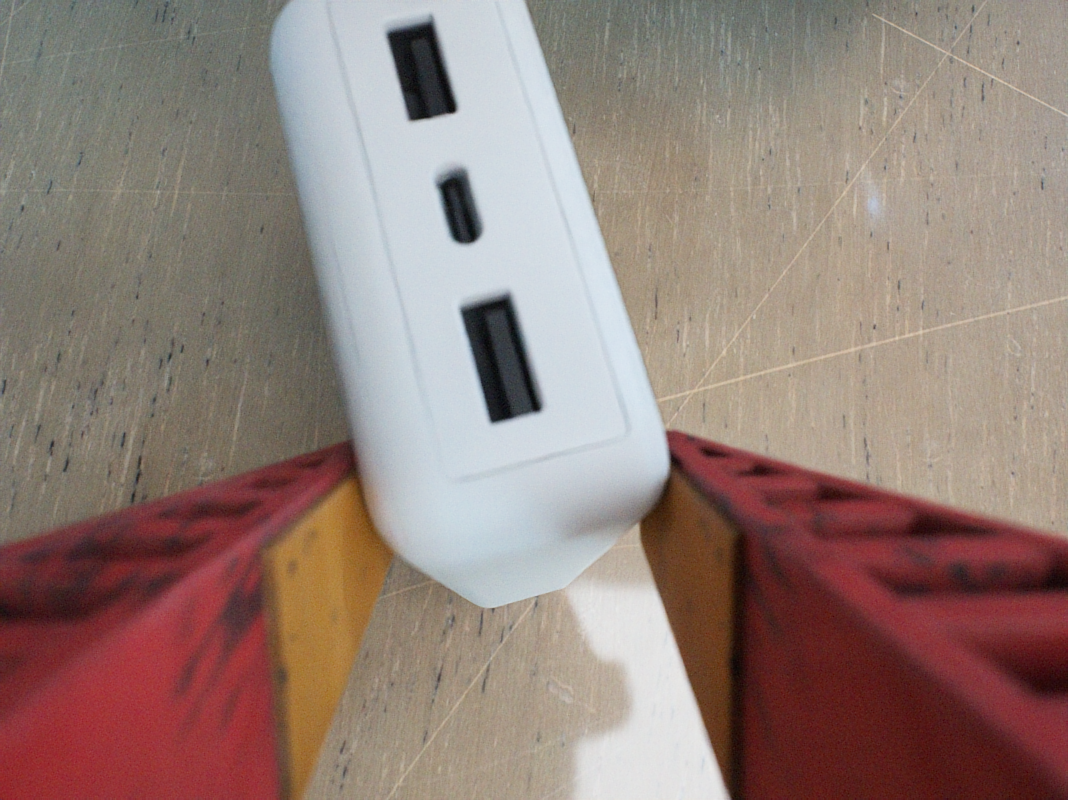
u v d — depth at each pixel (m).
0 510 0.218
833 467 0.230
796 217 0.252
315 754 0.065
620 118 0.259
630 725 0.209
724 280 0.245
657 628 0.216
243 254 0.241
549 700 0.210
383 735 0.206
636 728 0.209
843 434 0.233
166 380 0.230
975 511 0.228
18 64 0.256
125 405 0.227
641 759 0.207
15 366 0.229
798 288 0.245
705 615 0.066
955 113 0.264
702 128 0.259
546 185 0.082
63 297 0.235
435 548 0.076
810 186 0.255
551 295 0.079
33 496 0.219
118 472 0.222
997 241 0.252
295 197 0.247
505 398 0.084
